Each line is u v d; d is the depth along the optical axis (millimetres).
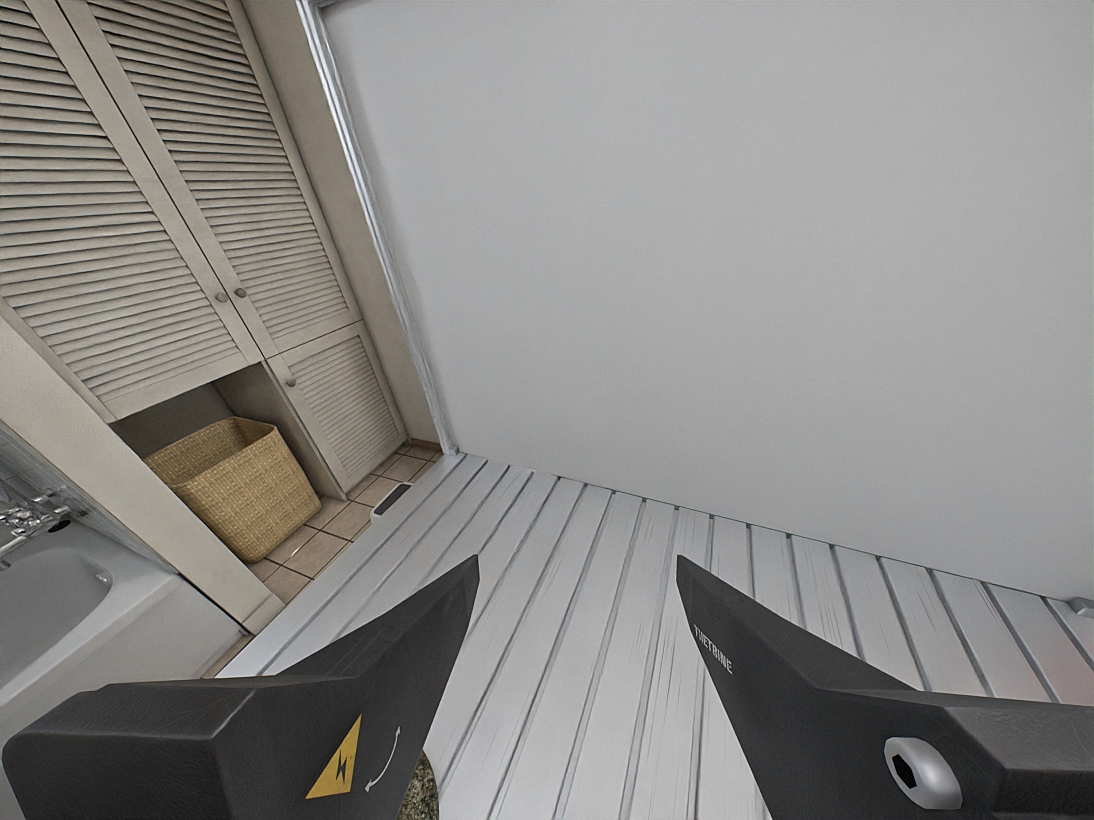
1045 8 250
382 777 68
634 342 517
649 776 361
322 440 1667
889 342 394
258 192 1292
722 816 335
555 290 523
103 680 953
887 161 321
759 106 335
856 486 500
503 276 545
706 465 584
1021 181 297
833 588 508
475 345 645
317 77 1215
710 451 566
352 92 484
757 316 433
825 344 420
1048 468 397
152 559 1079
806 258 383
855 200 343
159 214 1061
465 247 544
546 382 625
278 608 1361
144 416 1463
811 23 296
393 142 499
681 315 469
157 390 1112
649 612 500
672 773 362
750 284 418
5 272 842
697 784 359
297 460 1787
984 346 363
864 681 58
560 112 401
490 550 607
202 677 1192
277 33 1182
